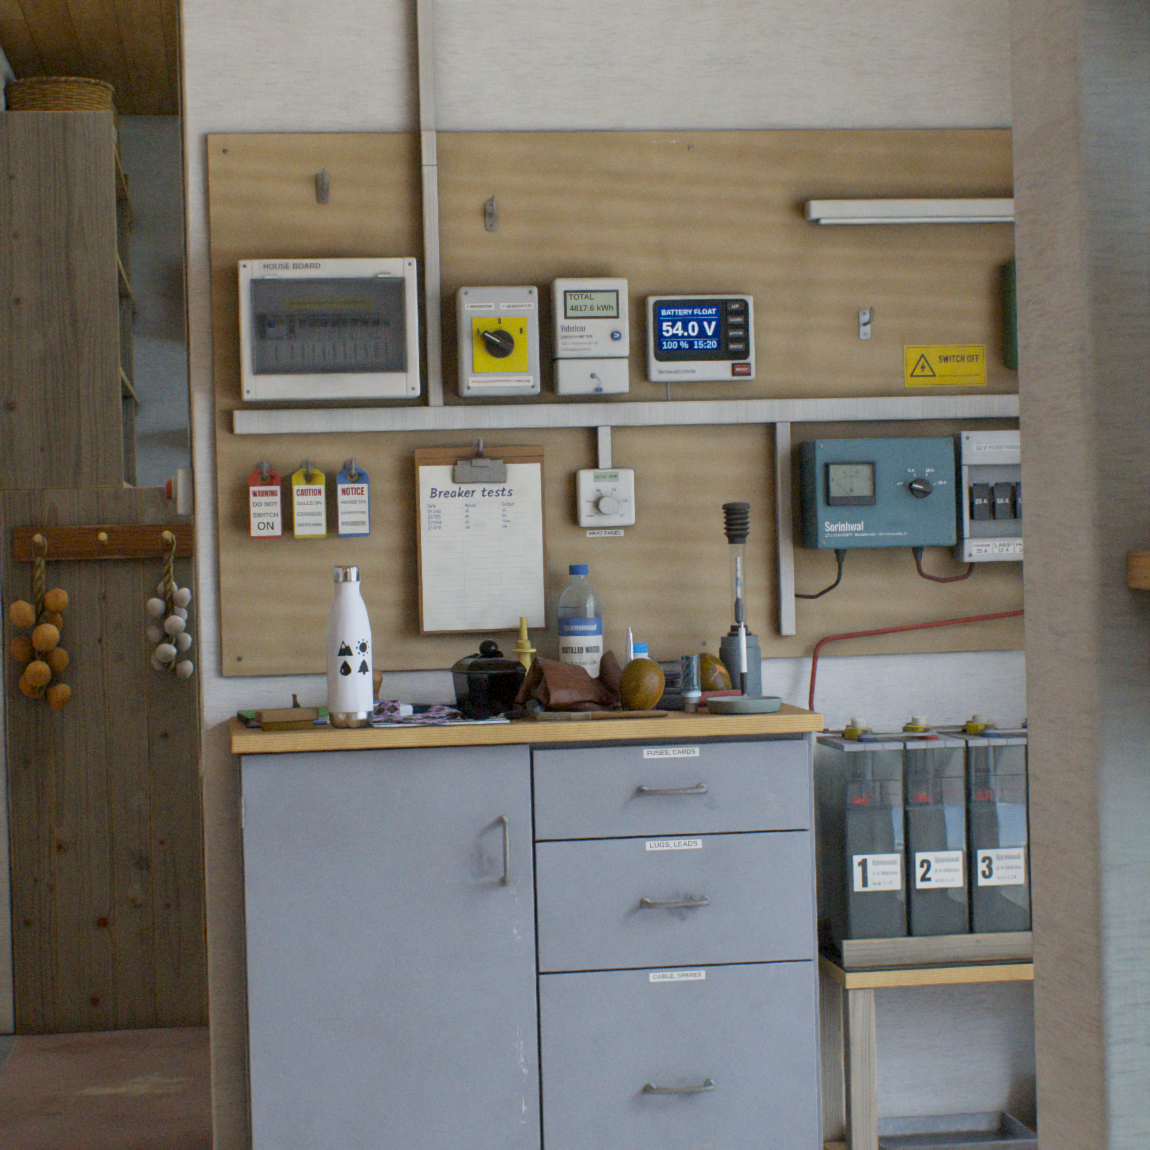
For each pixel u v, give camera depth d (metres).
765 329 4.597
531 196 4.539
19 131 6.196
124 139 7.804
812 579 4.612
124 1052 5.966
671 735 4.133
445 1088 4.110
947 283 4.640
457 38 4.531
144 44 6.713
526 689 4.262
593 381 4.500
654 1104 4.156
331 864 4.083
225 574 4.474
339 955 4.086
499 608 4.507
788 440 4.578
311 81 4.498
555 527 4.550
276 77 4.490
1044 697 1.455
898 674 4.647
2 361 6.195
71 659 6.223
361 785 4.088
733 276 4.588
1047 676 1.448
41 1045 6.077
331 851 4.083
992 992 4.675
